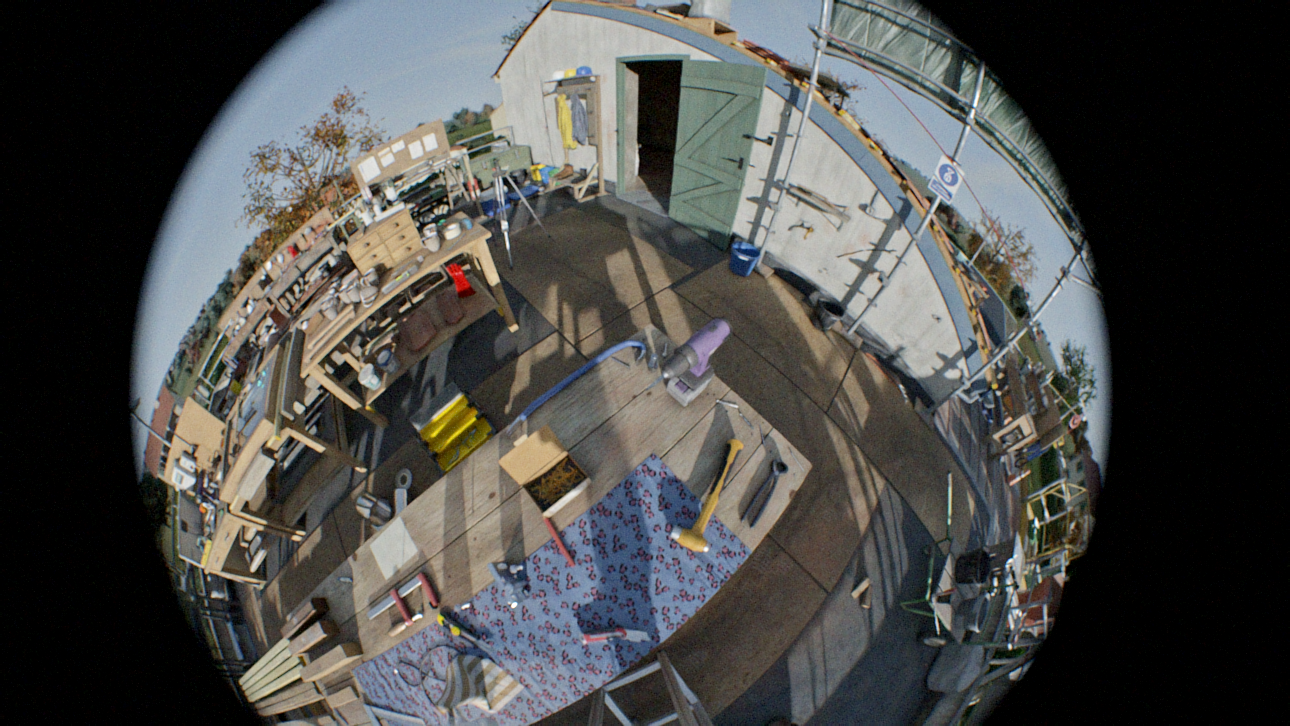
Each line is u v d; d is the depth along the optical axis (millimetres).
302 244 2096
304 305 2727
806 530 1311
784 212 1970
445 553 574
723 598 1162
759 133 1558
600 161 2940
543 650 466
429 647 423
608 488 681
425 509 629
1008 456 1213
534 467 624
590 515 646
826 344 2021
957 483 1263
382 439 1597
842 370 1887
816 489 1432
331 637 325
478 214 3326
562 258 2534
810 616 1035
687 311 2150
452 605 503
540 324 2097
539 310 2163
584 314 2128
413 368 1912
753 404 1737
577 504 660
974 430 1513
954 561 702
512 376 1847
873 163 1006
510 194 3411
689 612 520
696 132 1894
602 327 2070
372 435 1606
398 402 1754
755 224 2302
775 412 1706
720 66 1150
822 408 1715
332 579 454
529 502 659
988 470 1228
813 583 1140
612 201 3284
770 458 711
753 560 1256
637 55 1501
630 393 816
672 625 505
